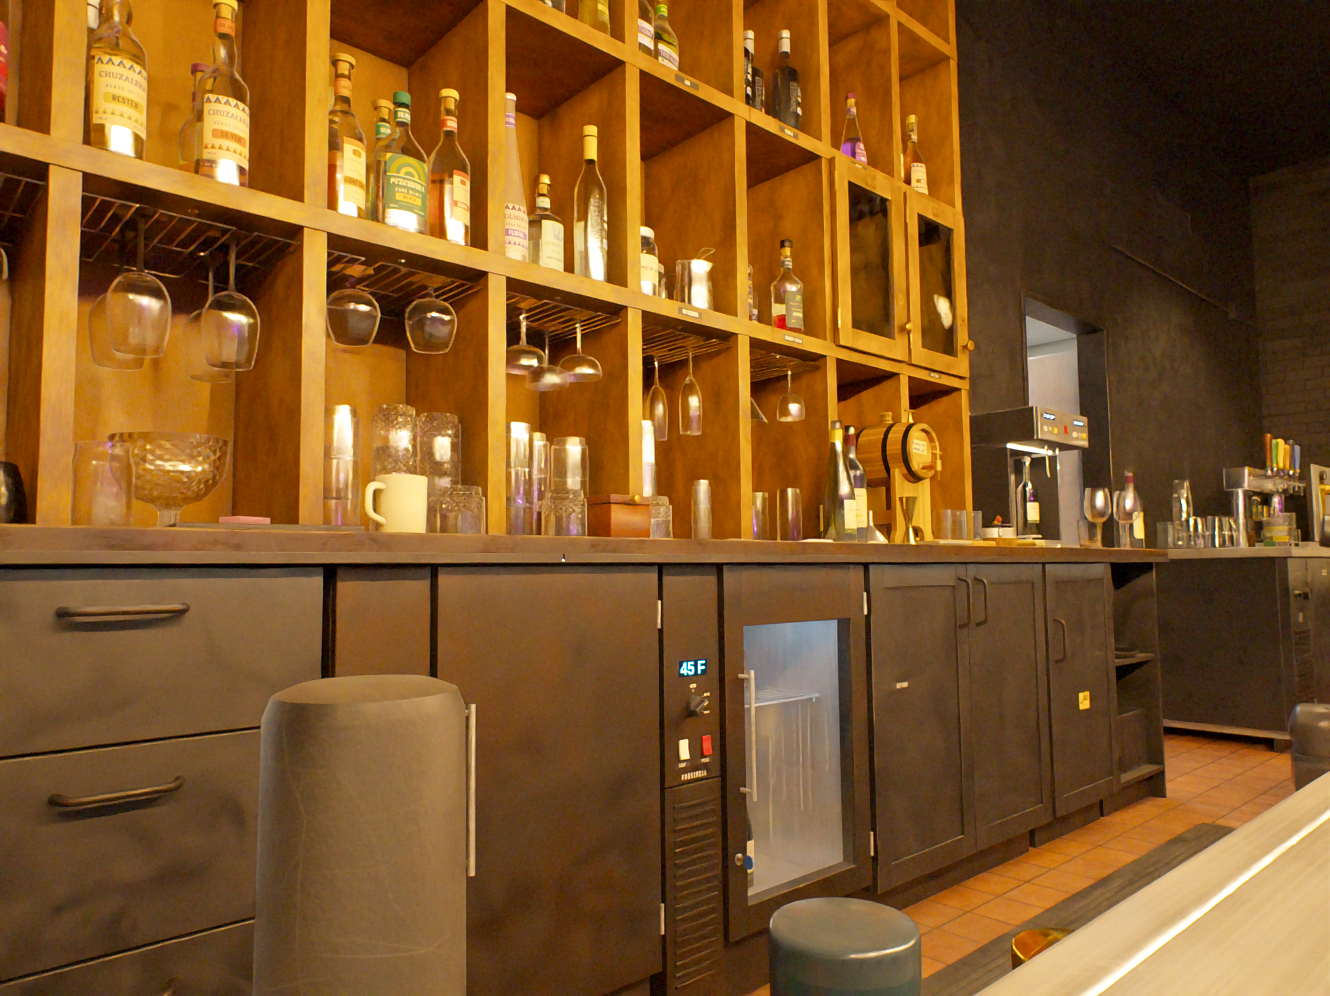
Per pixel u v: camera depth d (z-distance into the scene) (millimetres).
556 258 1909
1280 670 4040
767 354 2261
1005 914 2196
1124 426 4676
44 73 1294
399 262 1634
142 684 1091
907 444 2380
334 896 108
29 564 1009
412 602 1345
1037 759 2615
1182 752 4081
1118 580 3426
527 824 1441
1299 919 151
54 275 1228
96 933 1044
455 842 118
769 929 188
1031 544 2712
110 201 1357
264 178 1613
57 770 1029
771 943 186
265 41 1638
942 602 2323
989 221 3826
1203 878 173
